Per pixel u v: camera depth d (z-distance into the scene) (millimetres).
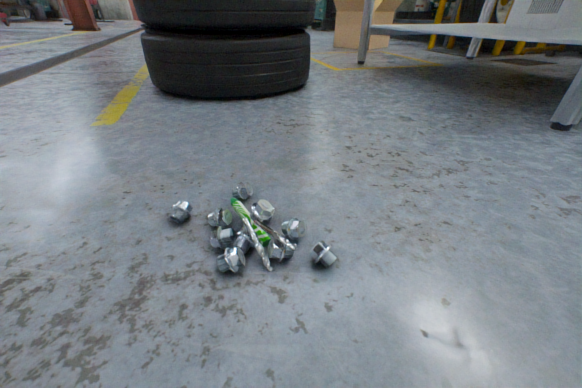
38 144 770
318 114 1012
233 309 354
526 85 1425
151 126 898
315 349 313
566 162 707
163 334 325
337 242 458
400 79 1543
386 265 417
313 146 776
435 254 437
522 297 374
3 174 631
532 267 418
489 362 305
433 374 293
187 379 286
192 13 963
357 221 504
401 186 605
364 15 1826
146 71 1674
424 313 352
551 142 813
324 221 503
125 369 294
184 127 892
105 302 360
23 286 381
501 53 2422
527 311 357
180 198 559
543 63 1992
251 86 1122
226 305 358
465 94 1276
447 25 1800
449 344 320
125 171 649
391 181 622
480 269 413
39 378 288
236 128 887
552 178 639
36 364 299
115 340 319
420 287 385
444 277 399
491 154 744
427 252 440
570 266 421
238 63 1061
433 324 339
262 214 451
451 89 1356
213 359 303
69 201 546
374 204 548
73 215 510
